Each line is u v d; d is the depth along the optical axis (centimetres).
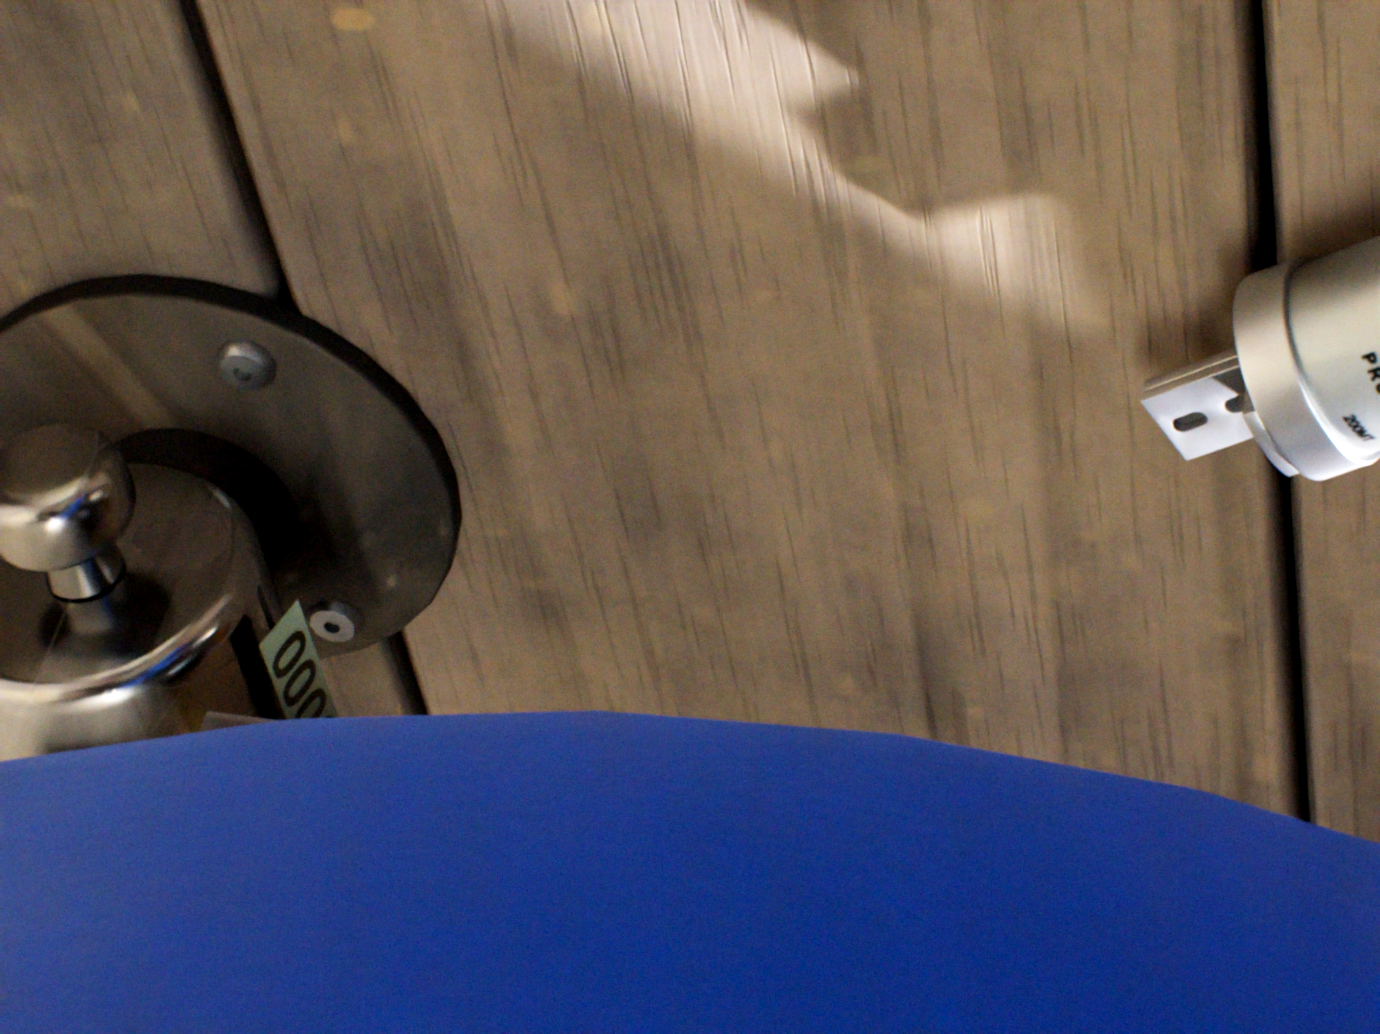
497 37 45.5
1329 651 51.2
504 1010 5.0
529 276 48.5
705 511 51.4
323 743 6.2
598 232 47.7
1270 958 5.5
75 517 46.2
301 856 5.6
